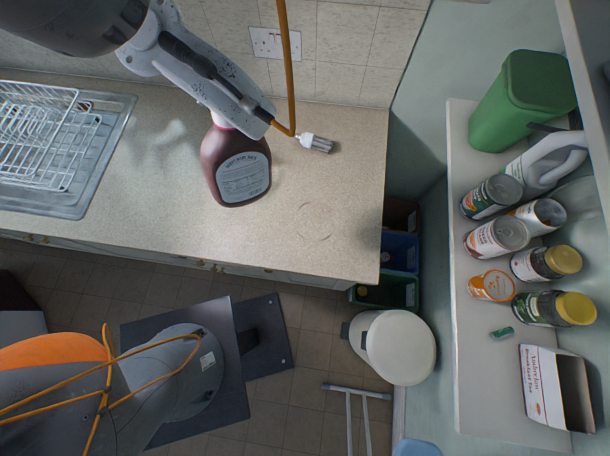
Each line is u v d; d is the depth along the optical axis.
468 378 0.526
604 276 0.476
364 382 1.419
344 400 1.392
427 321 1.160
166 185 0.797
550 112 0.530
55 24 0.126
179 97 0.908
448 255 1.055
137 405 0.405
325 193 0.783
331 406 1.384
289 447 1.329
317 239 0.737
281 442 1.336
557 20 0.577
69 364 0.344
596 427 0.456
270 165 0.426
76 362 0.352
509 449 0.631
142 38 0.192
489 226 0.526
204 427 0.656
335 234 0.741
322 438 1.339
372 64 0.734
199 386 0.604
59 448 0.296
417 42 0.666
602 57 0.347
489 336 0.550
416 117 0.904
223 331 0.728
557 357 0.518
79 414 0.320
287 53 0.127
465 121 0.729
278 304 1.542
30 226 0.759
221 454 1.322
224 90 0.167
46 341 0.356
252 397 1.401
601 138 0.309
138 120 0.878
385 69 0.743
